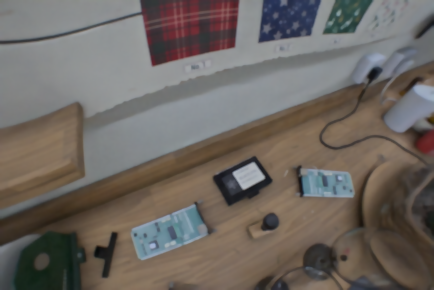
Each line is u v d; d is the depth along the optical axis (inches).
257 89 14.98
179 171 17.50
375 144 20.03
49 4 5.09
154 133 13.58
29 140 6.59
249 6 8.30
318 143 19.98
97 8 5.68
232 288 12.41
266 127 18.58
